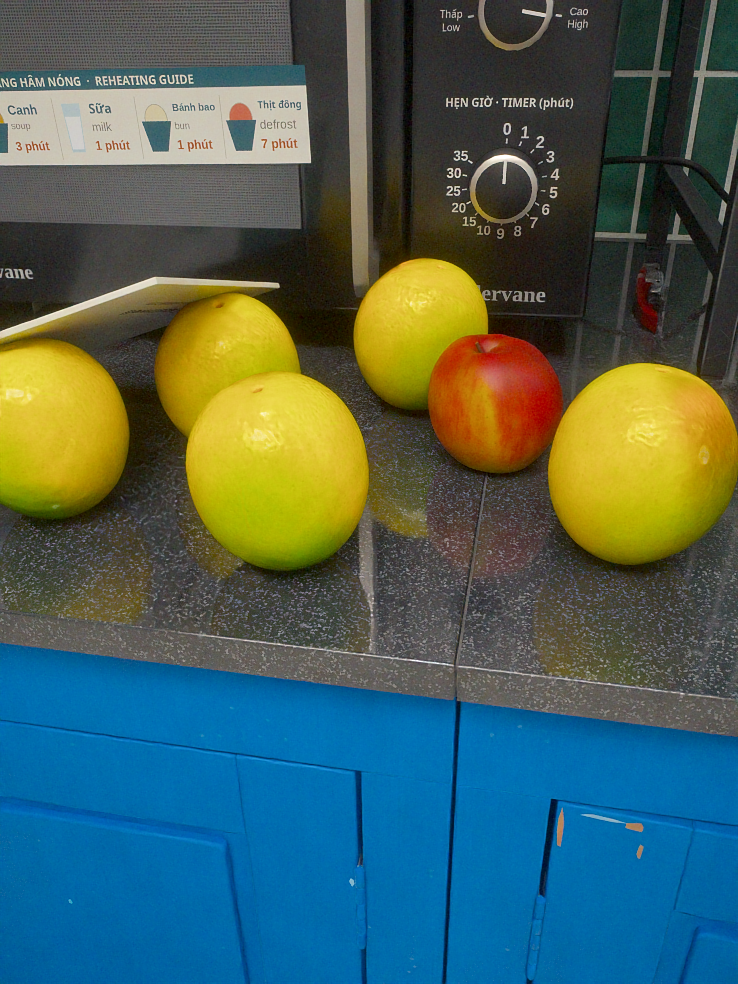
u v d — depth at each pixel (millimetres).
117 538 415
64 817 477
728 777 364
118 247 564
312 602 372
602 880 411
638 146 782
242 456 339
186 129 520
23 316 647
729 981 427
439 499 440
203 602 373
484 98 488
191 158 528
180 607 371
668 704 328
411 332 469
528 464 450
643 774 373
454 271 482
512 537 411
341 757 403
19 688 422
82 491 406
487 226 524
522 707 342
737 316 530
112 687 409
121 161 535
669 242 808
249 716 401
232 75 501
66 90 518
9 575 392
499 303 547
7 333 382
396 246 538
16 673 417
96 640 369
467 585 382
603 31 464
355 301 560
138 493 449
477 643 349
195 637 357
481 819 407
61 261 575
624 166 793
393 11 473
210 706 403
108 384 410
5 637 379
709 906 402
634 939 427
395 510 432
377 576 387
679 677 331
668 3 725
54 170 546
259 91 503
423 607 368
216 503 349
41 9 499
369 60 460
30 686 420
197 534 417
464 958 465
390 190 521
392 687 350
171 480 460
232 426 342
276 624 360
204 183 539
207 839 463
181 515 431
